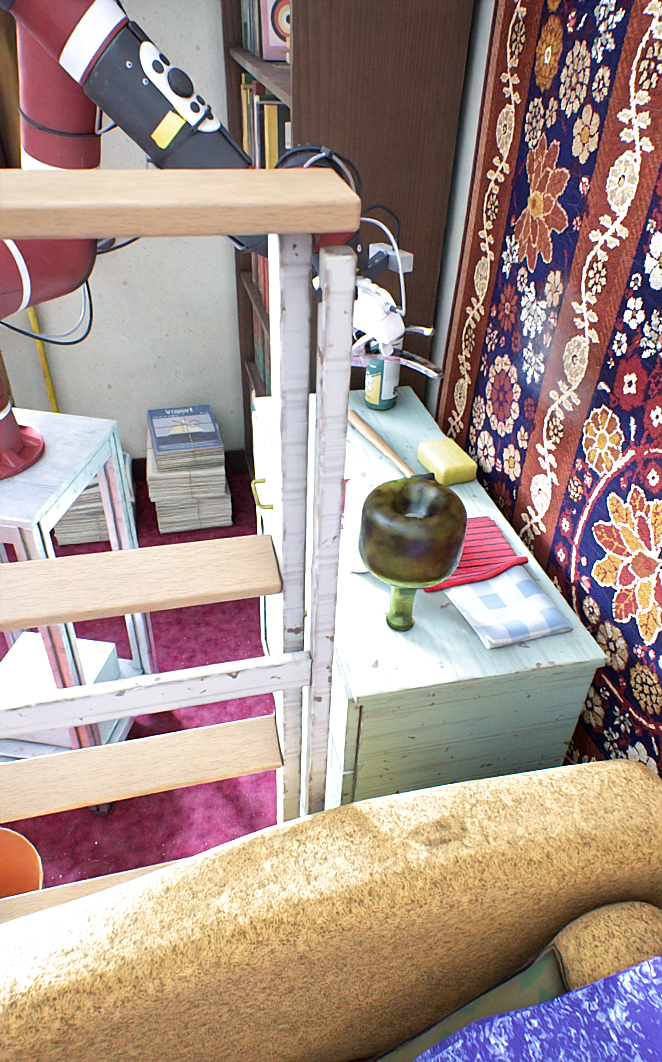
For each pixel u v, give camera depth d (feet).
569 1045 2.233
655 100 2.804
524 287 3.867
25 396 7.999
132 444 8.622
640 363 3.034
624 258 3.070
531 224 3.747
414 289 4.984
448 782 3.609
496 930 2.575
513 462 4.173
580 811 2.652
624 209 3.035
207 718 6.131
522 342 3.931
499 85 3.946
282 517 2.012
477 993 2.895
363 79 4.183
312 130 4.272
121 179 1.476
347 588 3.513
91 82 2.784
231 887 2.423
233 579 2.125
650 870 2.599
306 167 3.307
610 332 3.208
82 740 4.881
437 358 5.312
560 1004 2.310
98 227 1.380
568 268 3.451
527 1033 2.280
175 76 2.811
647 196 2.900
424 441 4.654
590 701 3.752
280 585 2.139
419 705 3.185
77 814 5.430
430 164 4.534
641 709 3.365
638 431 3.084
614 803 2.691
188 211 1.398
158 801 5.526
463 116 4.491
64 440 4.411
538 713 3.428
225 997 2.393
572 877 2.521
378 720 3.181
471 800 2.662
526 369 3.915
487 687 3.218
